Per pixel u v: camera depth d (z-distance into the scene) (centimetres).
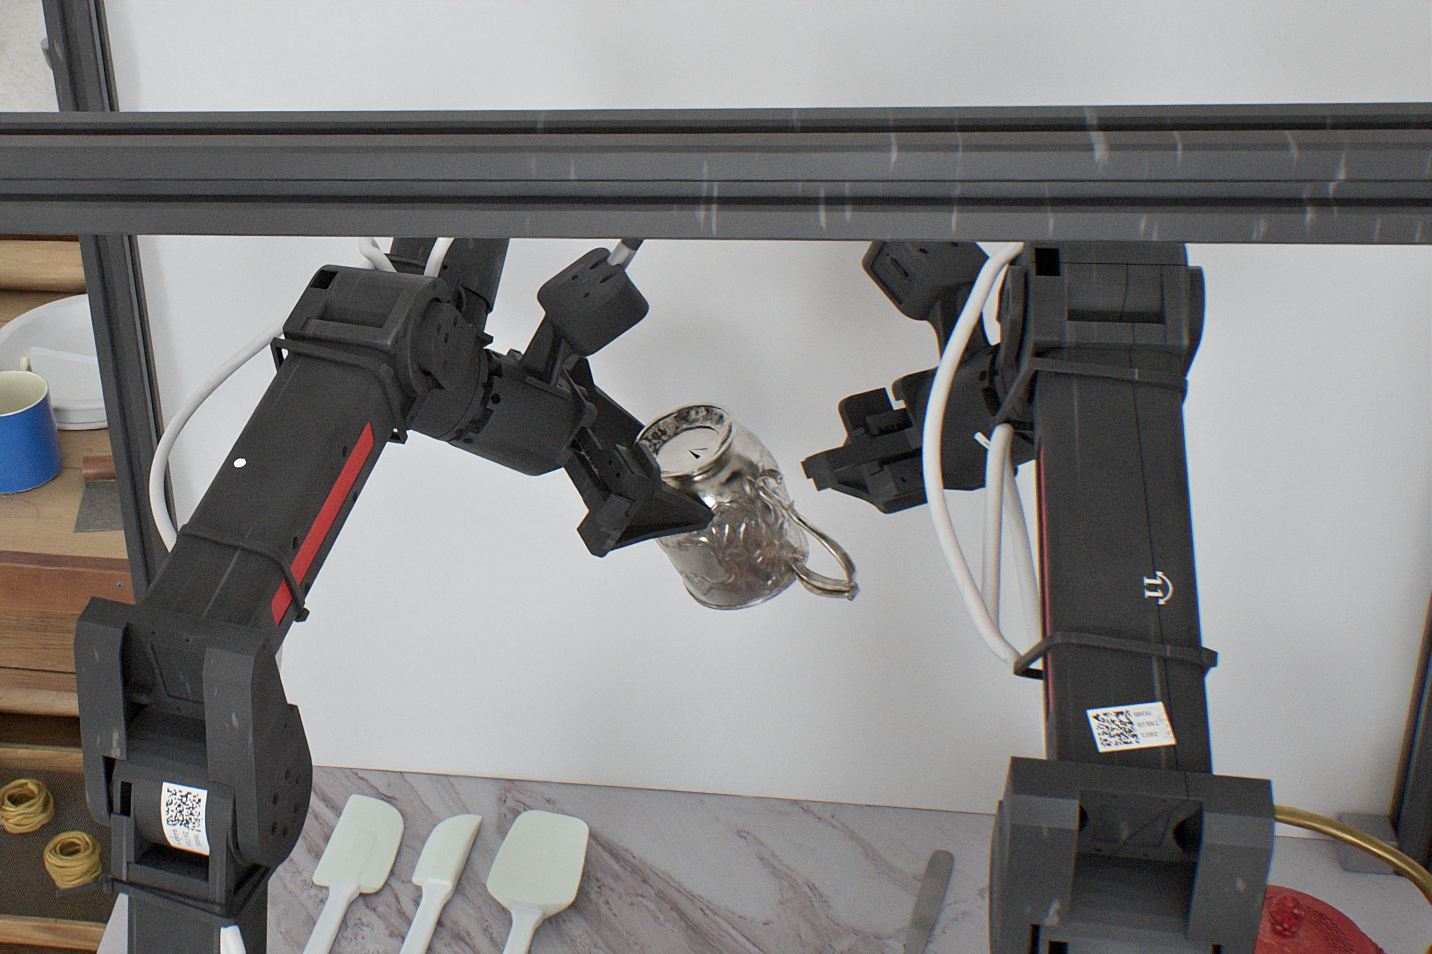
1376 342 123.1
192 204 63.9
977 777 143.6
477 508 141.5
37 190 65.5
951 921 136.6
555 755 150.2
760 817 146.5
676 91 124.5
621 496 110.2
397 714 151.4
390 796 151.7
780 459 134.9
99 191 65.0
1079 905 78.8
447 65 126.7
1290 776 138.4
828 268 127.9
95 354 215.5
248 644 87.7
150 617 89.9
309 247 134.6
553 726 149.0
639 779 149.7
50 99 255.9
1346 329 123.1
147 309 139.4
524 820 145.9
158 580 92.2
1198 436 128.2
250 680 87.1
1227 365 125.7
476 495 141.1
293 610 94.5
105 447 200.2
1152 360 85.3
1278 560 131.1
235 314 138.2
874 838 143.7
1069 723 77.3
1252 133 57.0
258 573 91.5
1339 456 127.0
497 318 134.3
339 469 97.5
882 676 141.2
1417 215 56.3
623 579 141.8
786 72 122.6
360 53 127.5
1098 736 76.7
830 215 59.7
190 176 63.3
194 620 89.3
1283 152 56.3
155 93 131.6
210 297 137.9
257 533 93.3
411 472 141.3
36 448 193.3
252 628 88.3
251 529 93.5
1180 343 85.0
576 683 146.8
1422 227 56.5
